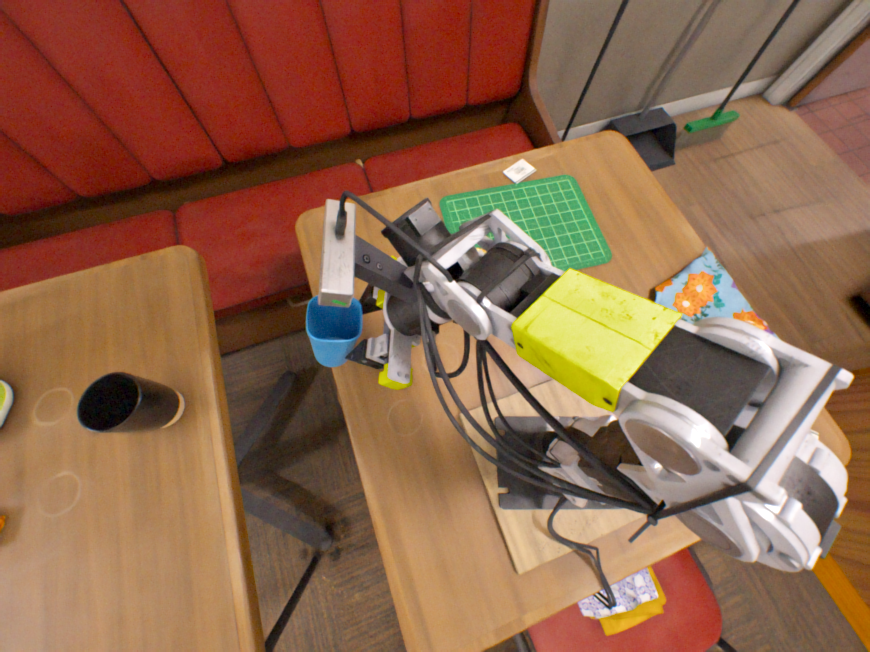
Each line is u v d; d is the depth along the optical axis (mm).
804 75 1778
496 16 916
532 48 1017
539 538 479
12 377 542
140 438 517
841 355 968
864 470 879
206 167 979
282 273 944
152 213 1004
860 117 1923
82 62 714
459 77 1020
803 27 1620
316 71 878
